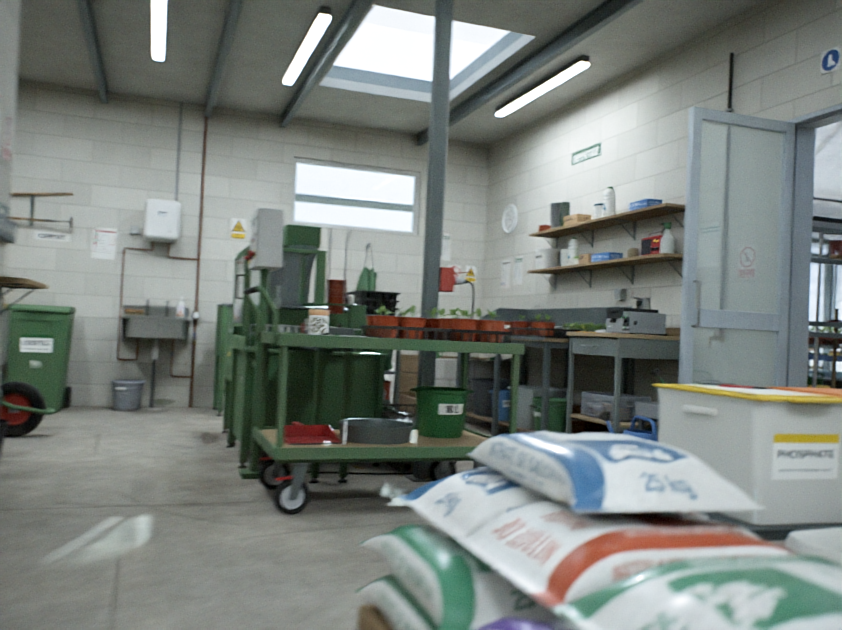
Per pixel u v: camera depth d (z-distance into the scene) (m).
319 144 7.925
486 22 5.235
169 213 7.145
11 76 3.245
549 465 1.554
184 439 5.436
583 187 6.615
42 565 2.582
